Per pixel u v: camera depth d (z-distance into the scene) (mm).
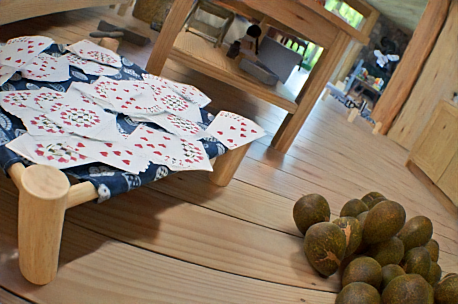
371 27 6320
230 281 401
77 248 325
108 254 343
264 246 506
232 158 586
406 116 2992
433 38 2617
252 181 693
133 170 328
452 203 1584
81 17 1387
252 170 742
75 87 470
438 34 2778
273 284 432
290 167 879
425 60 2927
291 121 914
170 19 740
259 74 953
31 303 231
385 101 3100
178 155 405
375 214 517
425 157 1882
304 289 449
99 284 300
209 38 1295
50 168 238
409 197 1320
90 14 1551
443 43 2612
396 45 6540
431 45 2655
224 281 396
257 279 432
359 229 543
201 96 674
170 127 487
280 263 483
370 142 2110
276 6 756
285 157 931
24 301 227
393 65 6676
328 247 466
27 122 306
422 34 2716
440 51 2657
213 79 1381
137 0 2043
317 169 980
